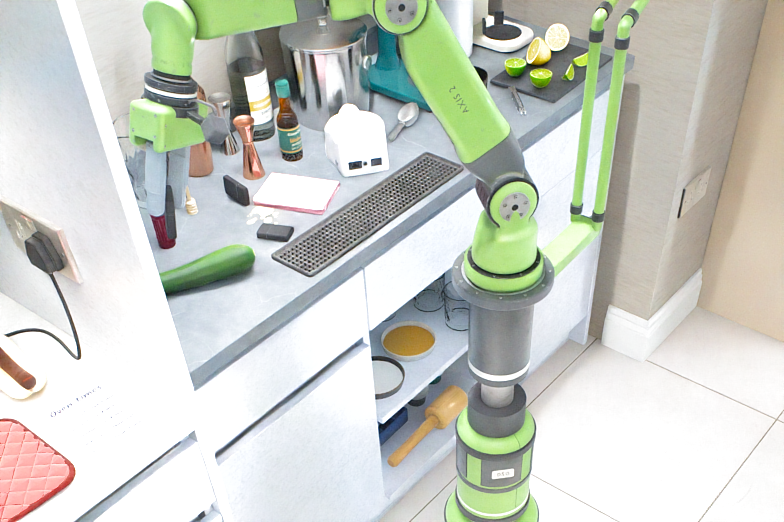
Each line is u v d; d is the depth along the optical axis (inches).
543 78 76.75
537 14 88.38
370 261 67.10
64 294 52.94
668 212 93.29
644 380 105.81
